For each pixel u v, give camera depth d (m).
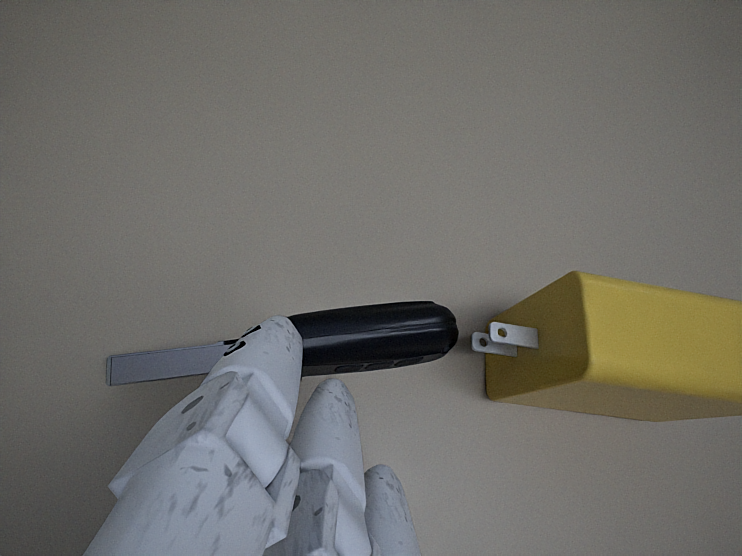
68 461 0.130
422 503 0.145
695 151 0.243
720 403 0.123
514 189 0.206
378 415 0.153
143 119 0.180
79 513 0.125
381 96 0.211
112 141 0.173
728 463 0.173
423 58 0.227
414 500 0.145
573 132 0.229
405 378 0.160
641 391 0.118
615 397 0.130
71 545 0.122
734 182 0.240
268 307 0.160
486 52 0.239
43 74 0.178
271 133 0.190
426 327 0.140
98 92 0.180
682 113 0.254
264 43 0.209
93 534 0.124
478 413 0.161
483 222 0.195
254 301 0.160
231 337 0.153
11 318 0.141
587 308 0.116
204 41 0.202
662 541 0.156
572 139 0.227
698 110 0.258
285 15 0.219
